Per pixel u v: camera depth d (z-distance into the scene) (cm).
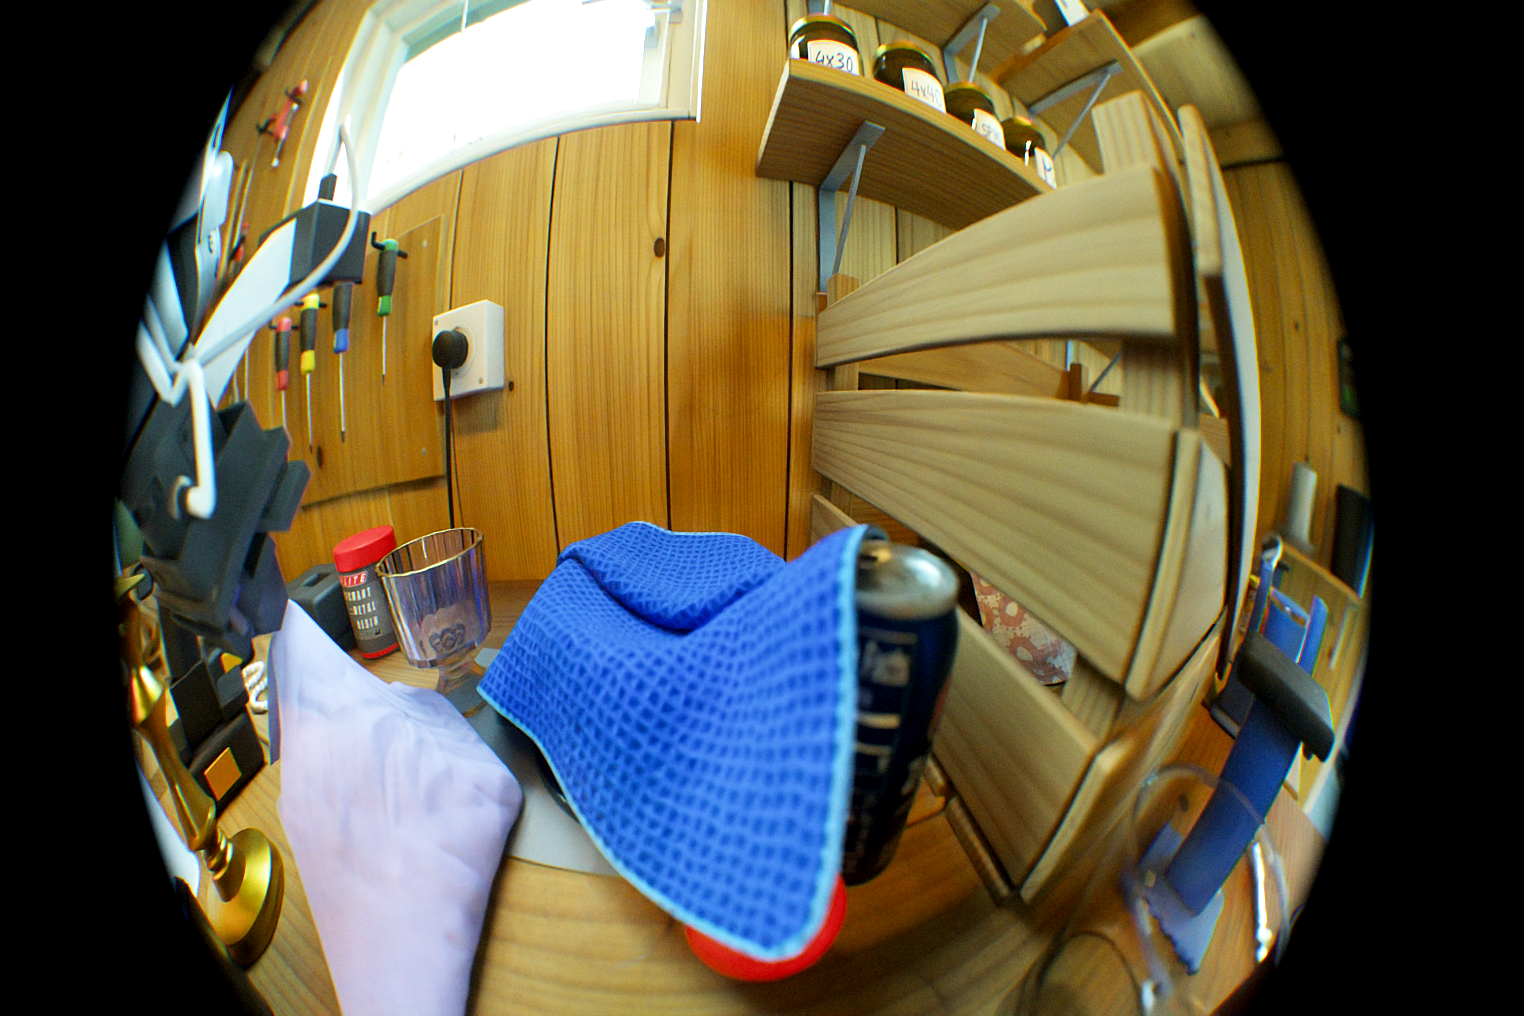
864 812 11.5
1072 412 8.9
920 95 21.3
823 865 8.0
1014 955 8.5
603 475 40.9
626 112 31.5
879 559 13.9
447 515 38.6
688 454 41.8
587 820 12.7
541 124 29.6
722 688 14.2
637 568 24.3
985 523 14.2
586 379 37.7
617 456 40.6
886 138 23.6
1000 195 25.8
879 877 13.7
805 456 43.7
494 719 21.2
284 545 31.8
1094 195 5.5
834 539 12.5
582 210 32.1
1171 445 5.1
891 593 11.4
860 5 24.5
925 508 19.0
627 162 31.2
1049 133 32.0
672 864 10.7
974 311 13.3
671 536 29.3
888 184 31.3
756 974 8.8
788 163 30.5
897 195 33.1
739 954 8.8
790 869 8.5
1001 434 12.8
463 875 9.5
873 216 36.4
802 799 9.2
